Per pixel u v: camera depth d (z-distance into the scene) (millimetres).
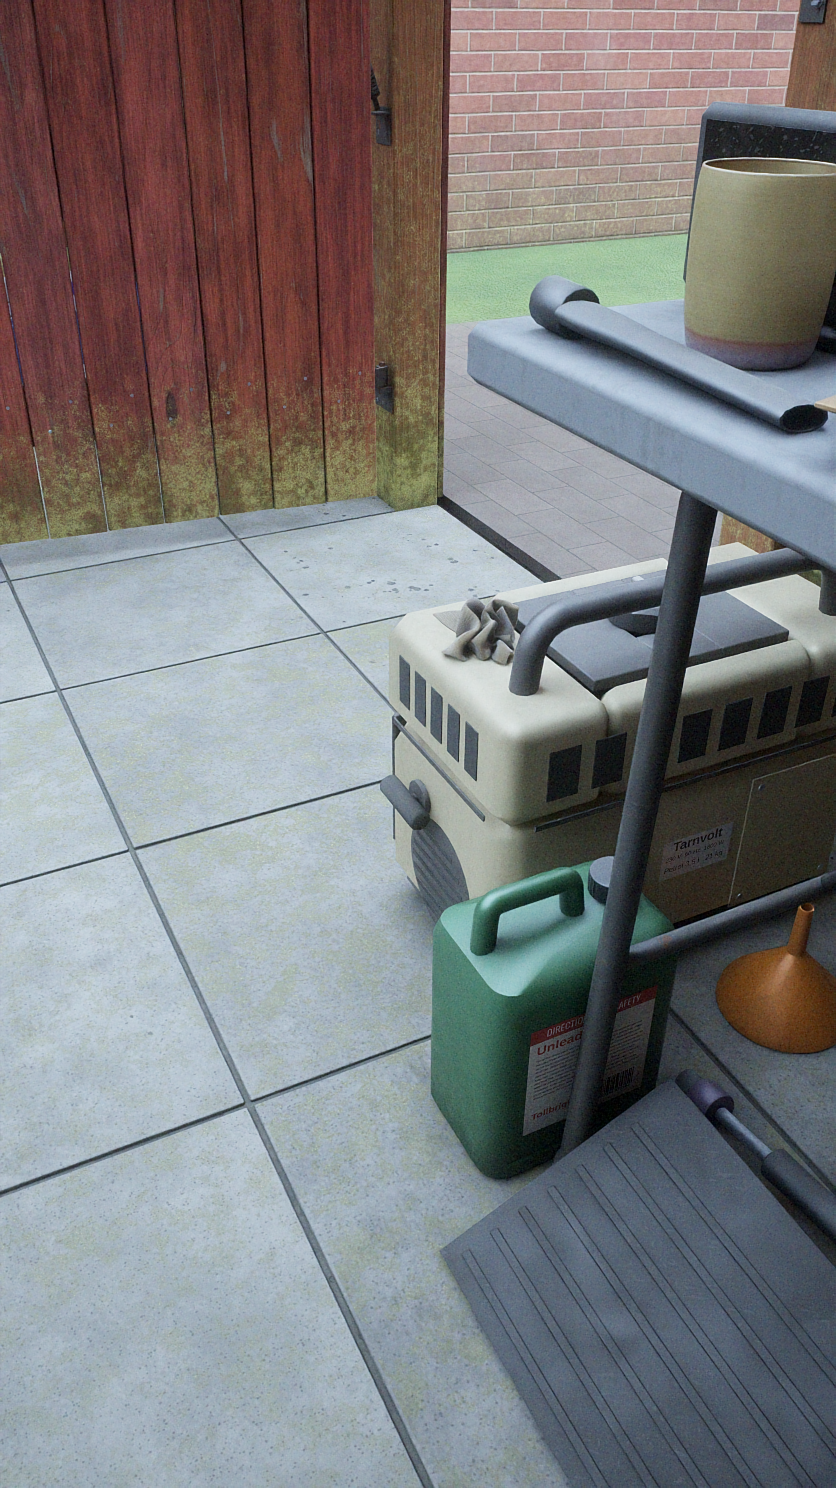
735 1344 859
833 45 1171
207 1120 1126
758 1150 1048
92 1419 881
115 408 2105
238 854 1470
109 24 1796
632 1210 957
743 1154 1090
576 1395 878
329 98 1961
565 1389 883
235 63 1885
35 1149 1090
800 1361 835
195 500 2248
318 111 1966
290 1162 1081
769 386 570
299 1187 1058
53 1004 1248
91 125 1859
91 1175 1067
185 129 1917
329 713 1758
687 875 1233
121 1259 995
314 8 1883
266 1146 1101
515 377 708
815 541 513
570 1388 883
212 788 1591
